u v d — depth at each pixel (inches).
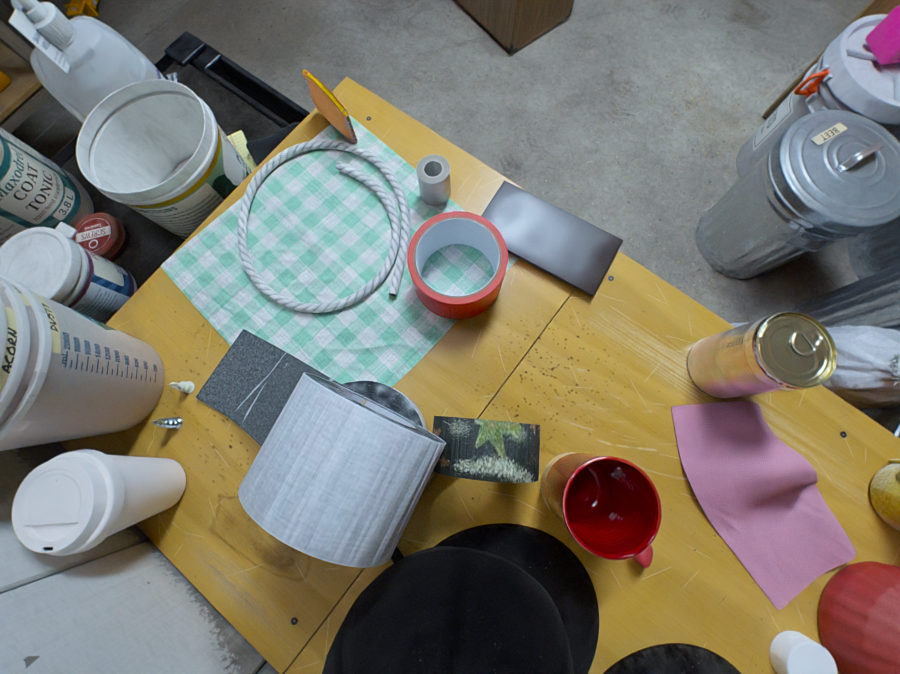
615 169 59.06
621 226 56.90
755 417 16.31
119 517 12.97
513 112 62.08
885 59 39.14
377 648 11.07
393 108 21.20
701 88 61.82
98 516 12.40
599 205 57.79
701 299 53.96
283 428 10.81
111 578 14.02
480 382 17.65
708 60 63.02
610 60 63.71
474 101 62.85
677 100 61.46
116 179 20.76
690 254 55.51
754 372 13.61
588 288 17.93
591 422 17.06
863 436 16.45
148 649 12.76
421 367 17.91
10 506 13.65
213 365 18.32
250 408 17.25
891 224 48.93
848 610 13.99
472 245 18.92
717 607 15.25
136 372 16.26
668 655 14.42
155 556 16.28
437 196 18.84
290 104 26.12
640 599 15.43
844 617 13.99
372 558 10.53
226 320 18.73
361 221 19.66
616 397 17.26
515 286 18.61
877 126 39.76
